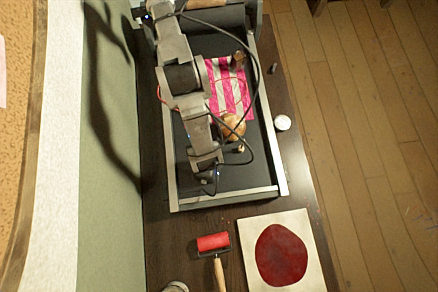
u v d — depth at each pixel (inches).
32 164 13.13
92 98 23.09
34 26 15.27
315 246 31.24
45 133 15.60
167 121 32.91
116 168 26.55
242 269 31.05
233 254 31.57
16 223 11.83
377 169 65.62
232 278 30.75
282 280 30.09
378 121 69.72
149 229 32.50
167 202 33.52
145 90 38.63
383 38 78.19
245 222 32.12
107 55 28.49
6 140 12.04
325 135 68.53
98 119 23.77
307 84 73.31
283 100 38.03
